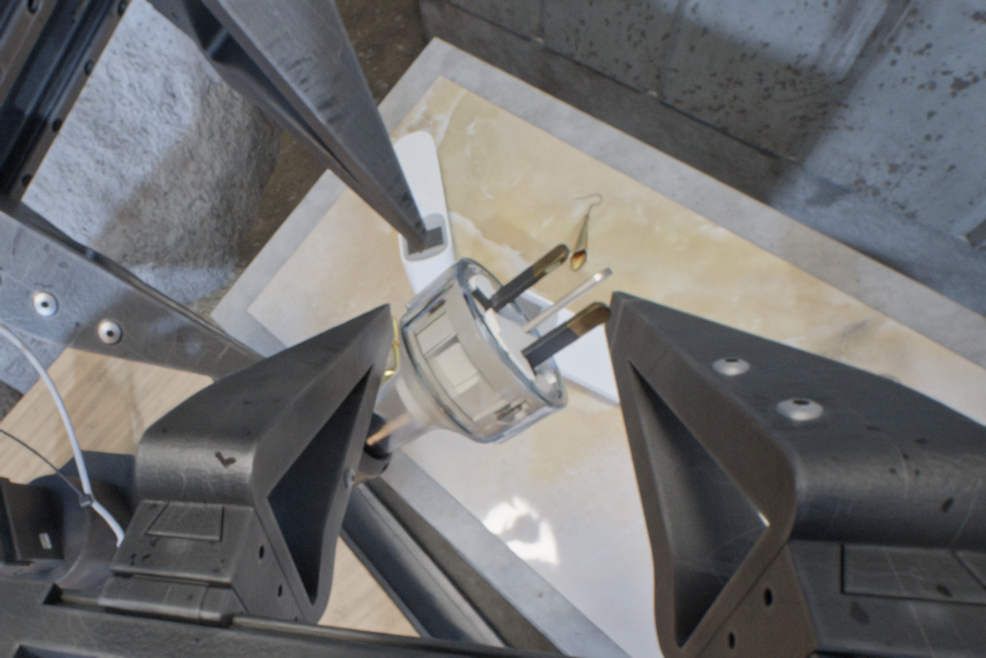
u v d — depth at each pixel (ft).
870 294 1.160
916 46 2.003
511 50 3.500
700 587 0.308
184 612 0.246
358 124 0.368
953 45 1.927
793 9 2.188
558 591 1.298
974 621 0.178
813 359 0.260
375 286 1.573
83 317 0.379
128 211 4.209
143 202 4.213
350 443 0.400
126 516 2.170
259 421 0.281
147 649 0.240
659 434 0.345
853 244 2.848
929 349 1.109
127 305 0.382
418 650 0.225
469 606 3.241
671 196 1.327
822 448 0.200
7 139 0.440
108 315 0.382
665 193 1.333
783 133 2.627
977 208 2.287
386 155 0.379
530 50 3.384
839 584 0.193
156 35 3.930
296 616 0.342
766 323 1.217
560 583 1.295
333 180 1.678
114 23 0.435
